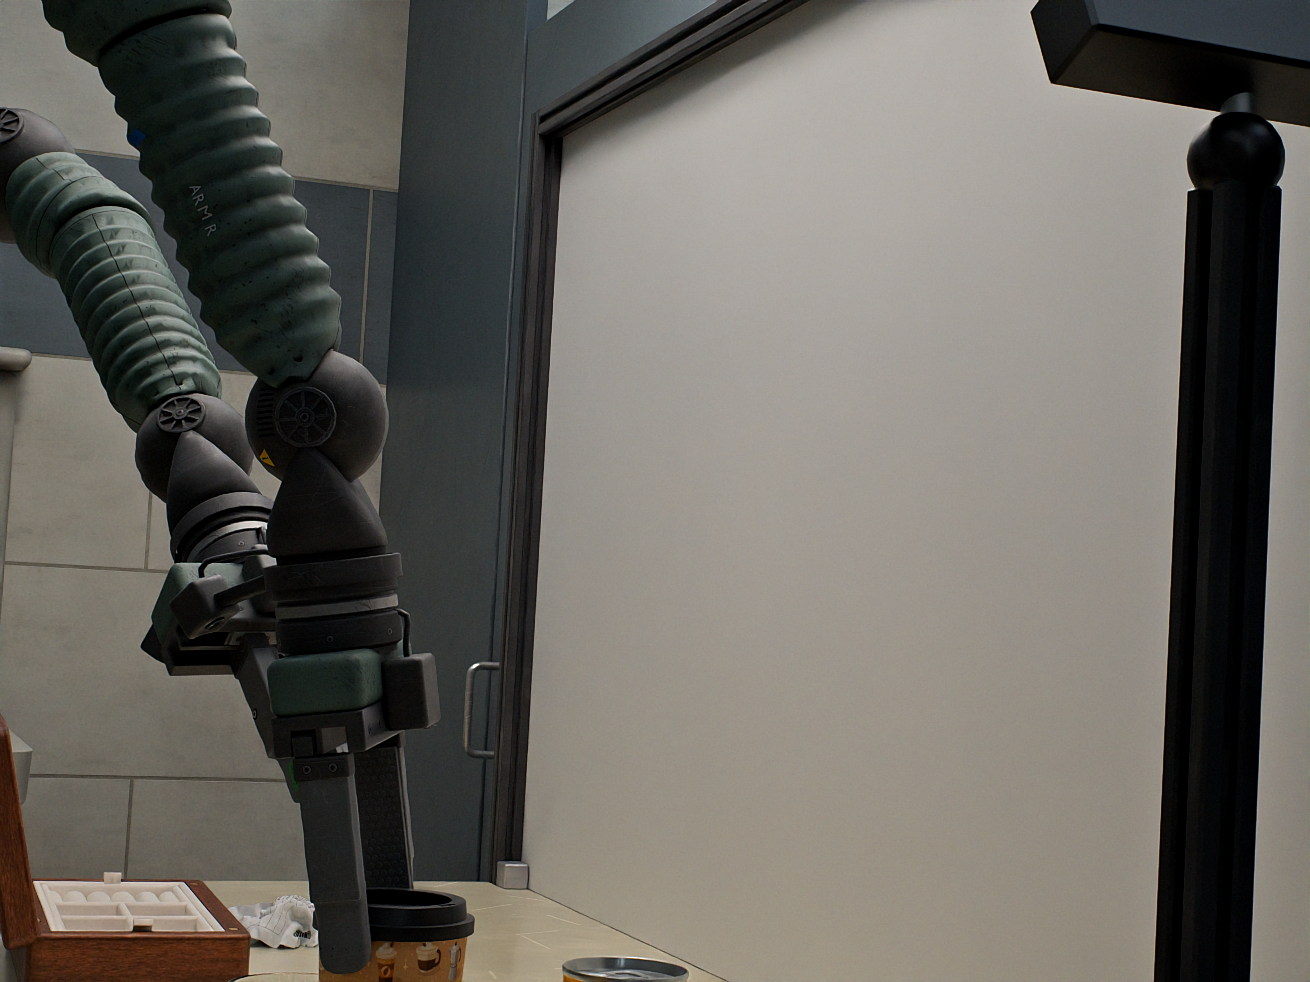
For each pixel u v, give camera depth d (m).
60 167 1.430
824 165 1.740
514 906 2.175
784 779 1.731
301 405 1.048
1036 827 1.377
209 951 1.572
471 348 2.851
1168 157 1.291
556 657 2.274
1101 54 0.590
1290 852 1.143
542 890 2.265
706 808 1.874
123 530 3.122
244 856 3.175
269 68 3.218
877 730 1.588
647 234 2.107
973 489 1.481
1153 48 0.591
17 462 3.069
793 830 1.709
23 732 3.062
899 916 1.537
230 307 1.053
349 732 1.026
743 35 1.906
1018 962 1.386
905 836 1.537
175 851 3.138
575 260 2.306
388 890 1.110
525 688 2.342
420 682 1.062
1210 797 0.597
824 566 1.690
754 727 1.792
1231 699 0.606
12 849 1.529
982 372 1.481
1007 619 1.427
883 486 1.606
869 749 1.598
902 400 1.587
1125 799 1.287
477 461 2.789
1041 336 1.412
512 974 1.786
